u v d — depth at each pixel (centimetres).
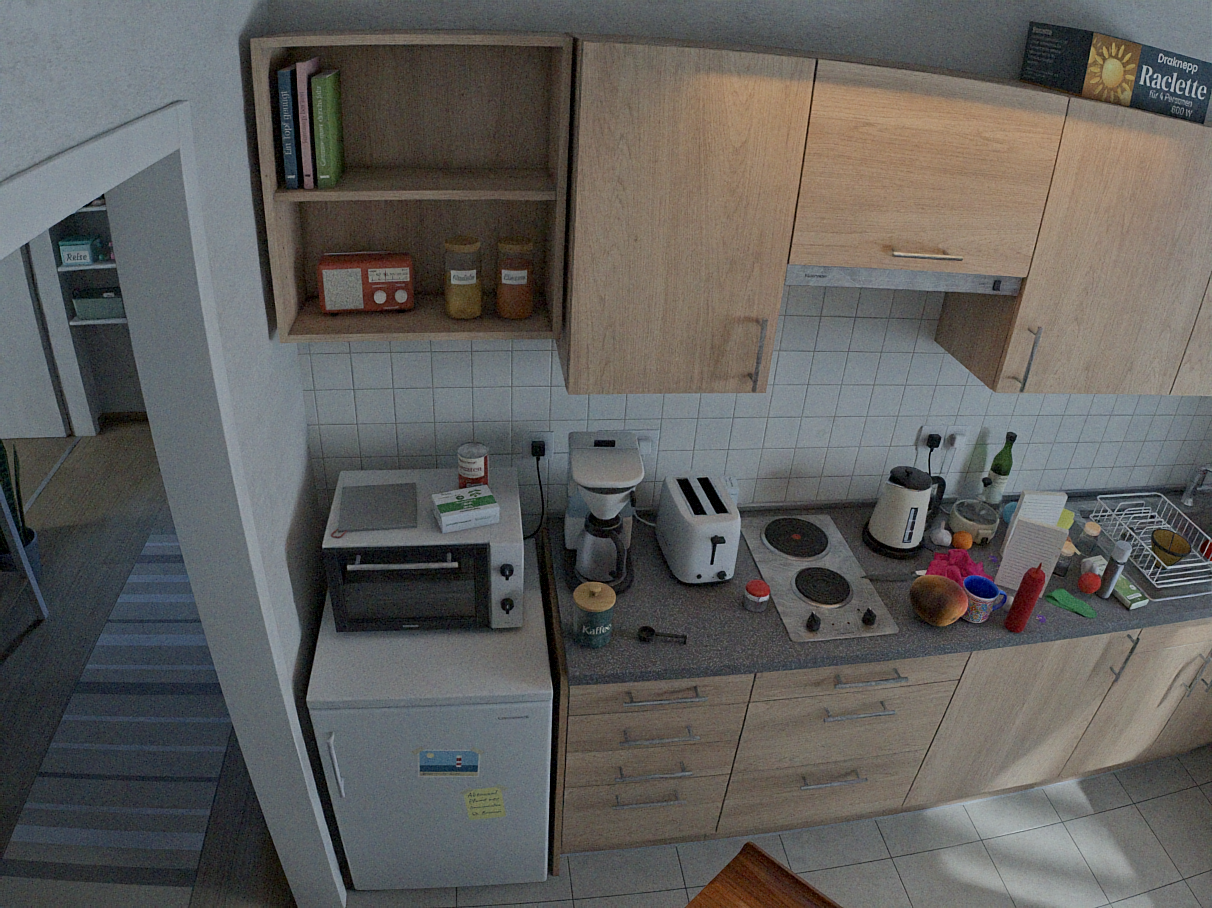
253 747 172.3
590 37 149.3
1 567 305.3
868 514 238.9
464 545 181.4
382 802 193.8
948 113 153.4
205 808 235.5
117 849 218.2
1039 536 200.5
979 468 243.3
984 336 193.5
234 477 137.6
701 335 172.5
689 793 213.8
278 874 219.6
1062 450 244.5
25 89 67.6
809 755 212.5
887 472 239.0
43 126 71.9
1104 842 235.5
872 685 200.9
